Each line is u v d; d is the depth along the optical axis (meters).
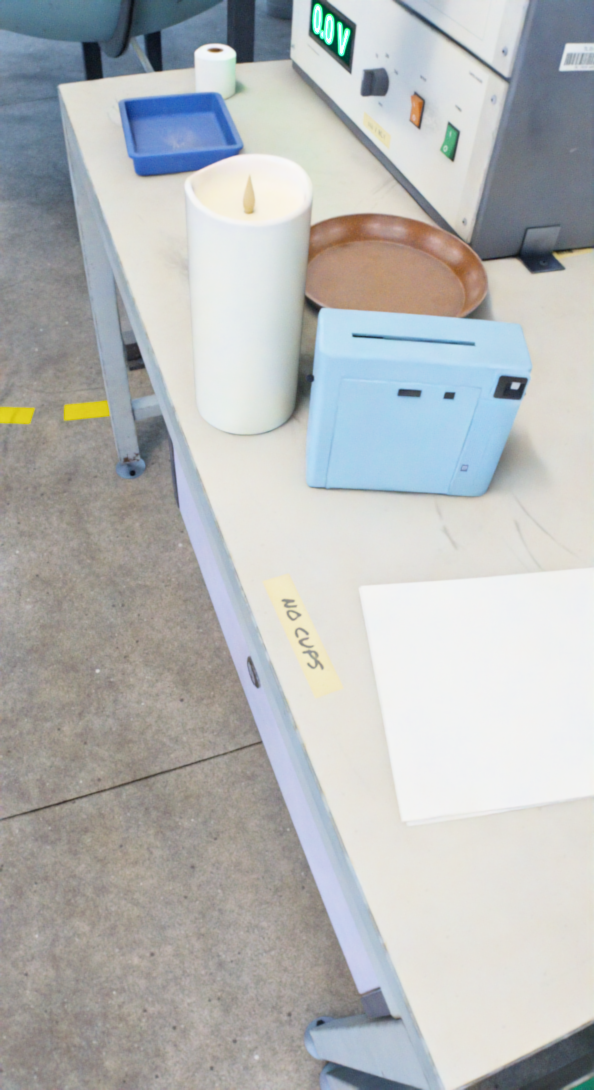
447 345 0.434
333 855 0.418
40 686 1.227
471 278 0.655
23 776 1.136
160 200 0.727
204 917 1.038
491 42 0.550
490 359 0.430
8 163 2.214
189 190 0.411
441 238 0.679
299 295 0.468
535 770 0.409
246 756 1.186
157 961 0.997
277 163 0.440
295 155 0.799
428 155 0.693
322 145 0.818
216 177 0.443
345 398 0.449
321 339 0.430
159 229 0.695
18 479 1.475
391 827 0.391
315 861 0.522
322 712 0.427
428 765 0.408
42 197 2.096
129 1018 0.949
